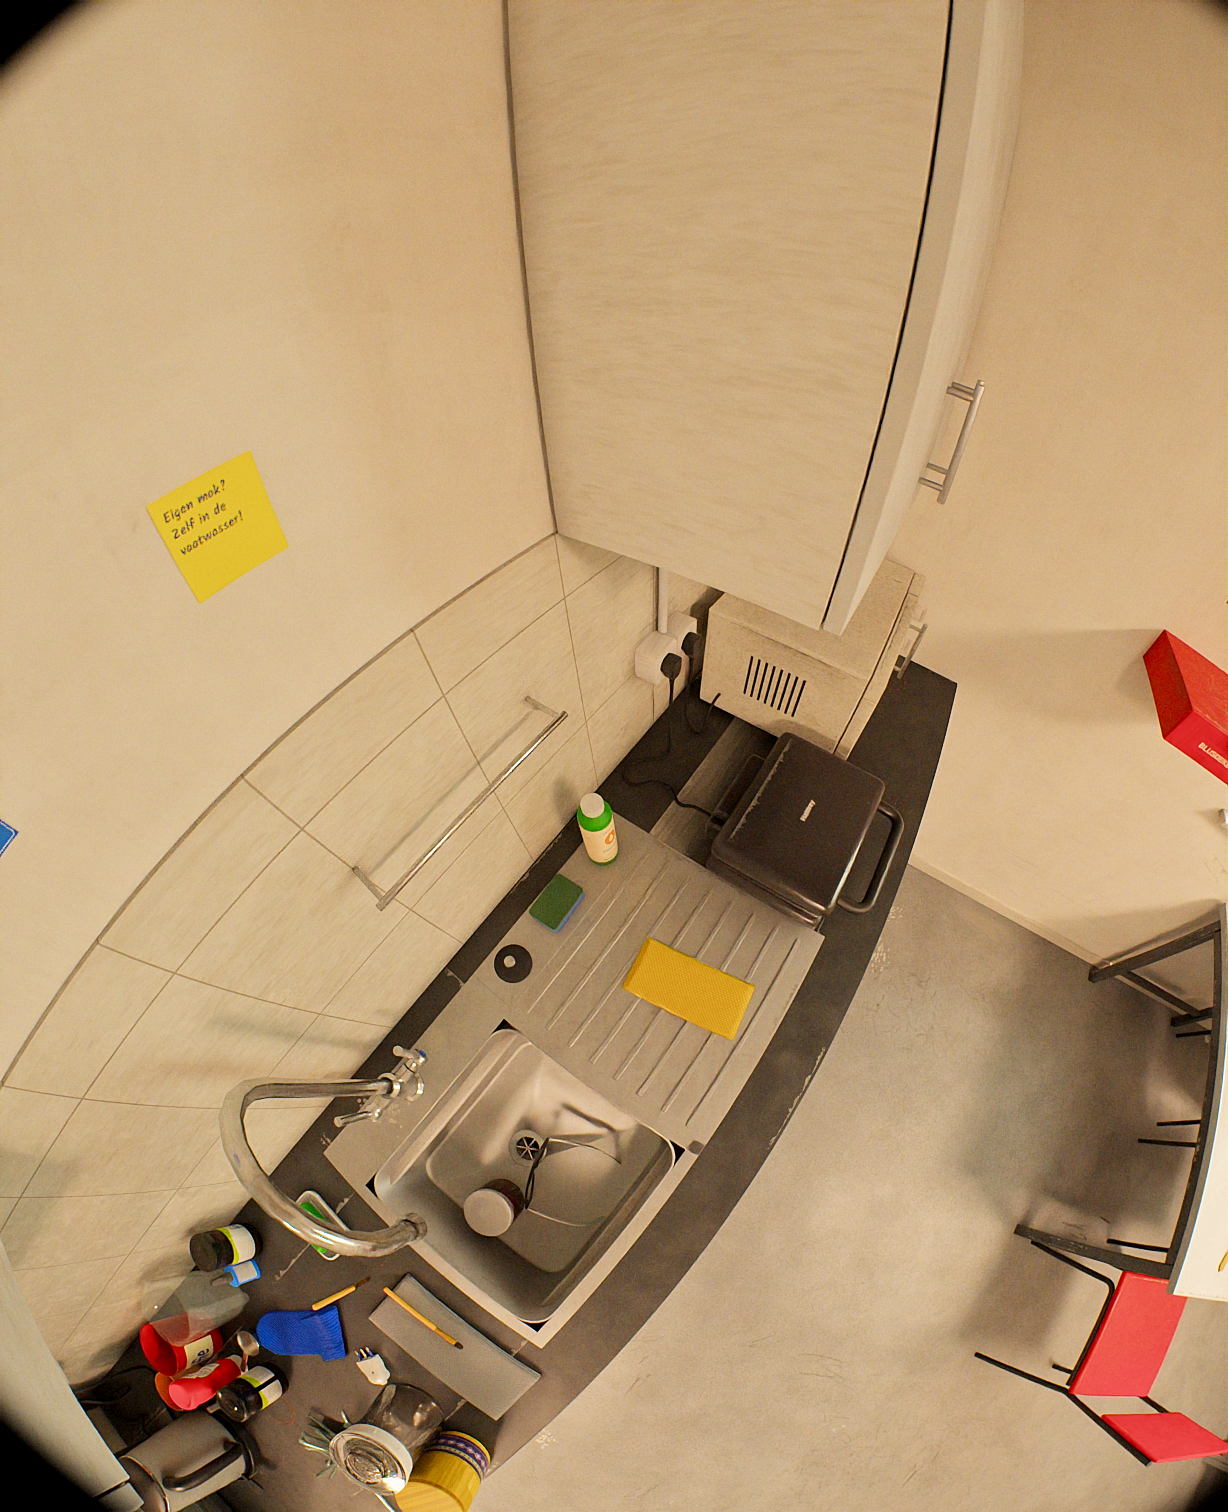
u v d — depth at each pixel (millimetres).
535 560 486
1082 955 1413
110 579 158
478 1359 302
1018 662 970
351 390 236
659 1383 637
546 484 449
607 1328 362
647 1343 738
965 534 861
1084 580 739
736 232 190
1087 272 353
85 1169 153
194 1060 297
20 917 136
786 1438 458
